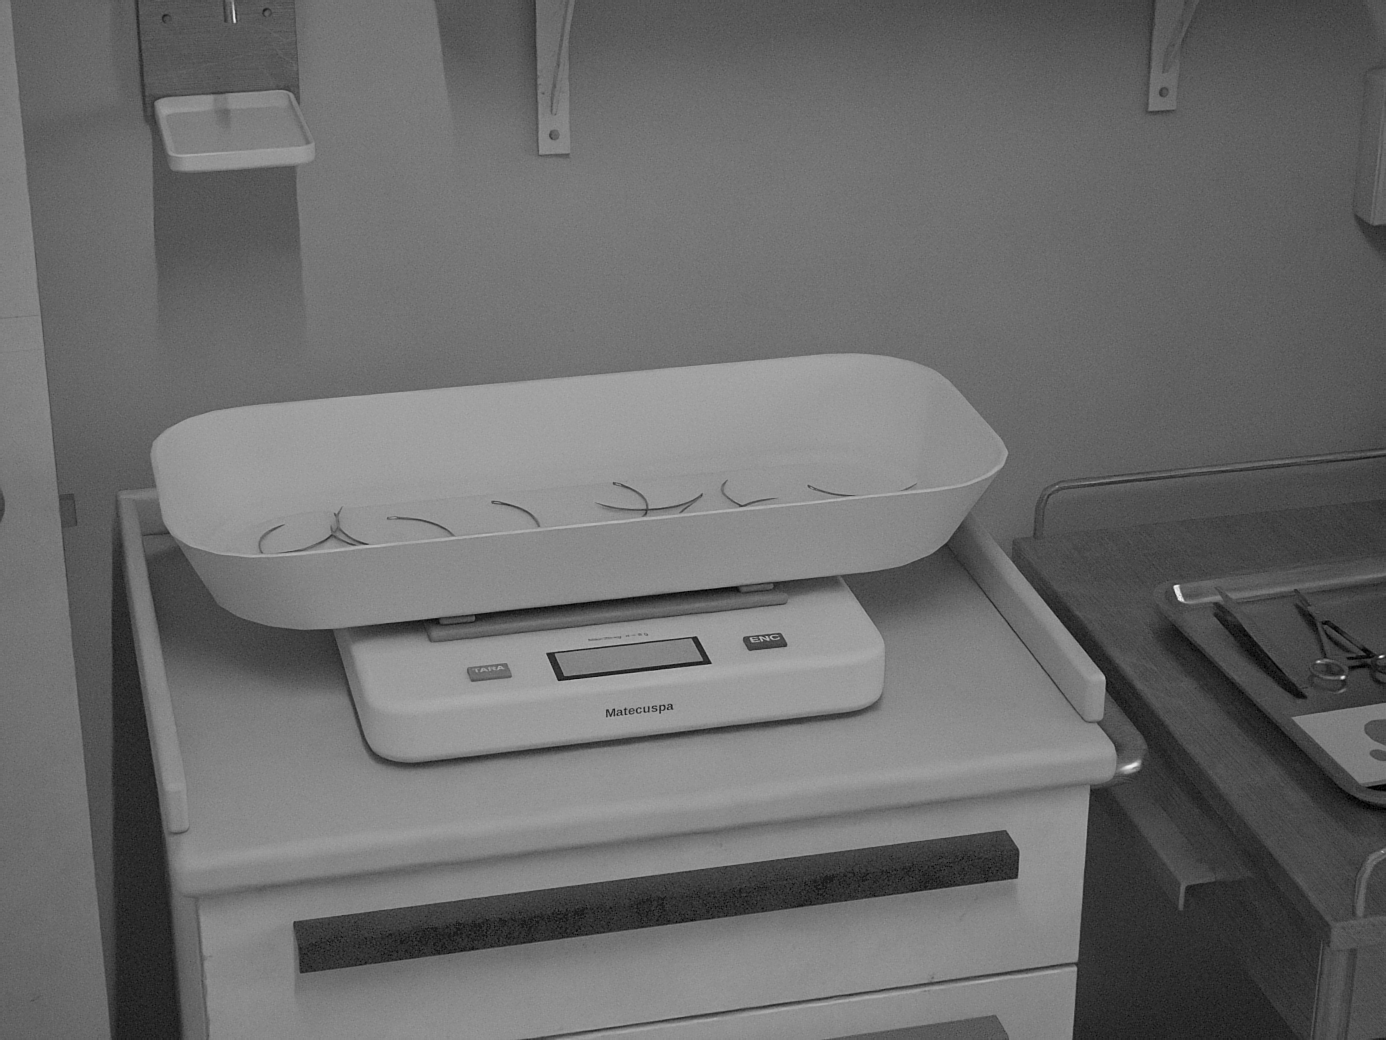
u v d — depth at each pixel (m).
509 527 1.971
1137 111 2.234
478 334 2.177
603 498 2.016
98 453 2.142
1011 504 2.350
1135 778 1.929
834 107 2.172
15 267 1.907
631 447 2.052
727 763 1.813
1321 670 2.112
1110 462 2.357
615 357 2.212
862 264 2.231
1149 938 2.567
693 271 2.199
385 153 2.102
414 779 1.794
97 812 2.262
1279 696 2.075
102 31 2.017
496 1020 1.821
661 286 2.197
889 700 1.890
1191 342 2.329
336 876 1.736
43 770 2.061
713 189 2.175
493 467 2.030
